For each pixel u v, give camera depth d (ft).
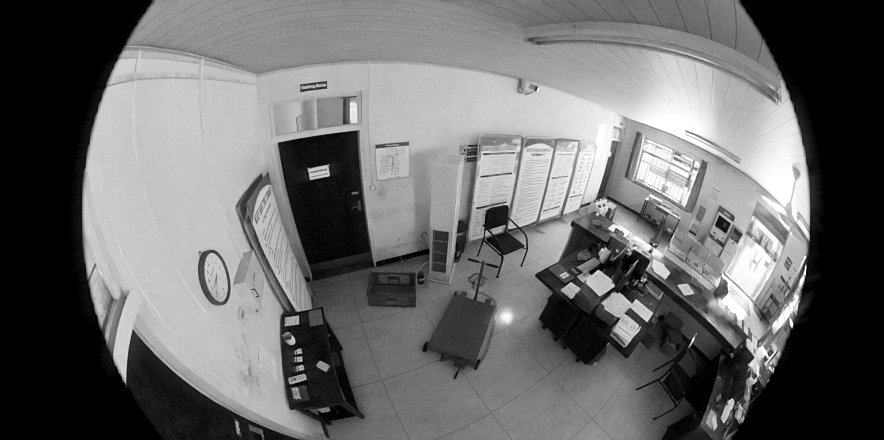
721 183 9.024
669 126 8.950
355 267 10.834
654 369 5.199
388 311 8.722
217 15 0.789
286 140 6.519
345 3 1.885
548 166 12.932
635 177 18.078
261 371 2.752
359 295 9.288
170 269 1.260
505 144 10.597
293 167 7.524
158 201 1.152
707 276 7.744
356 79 6.751
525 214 13.966
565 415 4.716
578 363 6.497
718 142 4.515
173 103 1.200
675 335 5.654
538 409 5.115
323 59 5.364
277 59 3.932
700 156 10.727
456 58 6.482
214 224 2.747
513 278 10.859
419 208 10.679
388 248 10.904
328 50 4.364
